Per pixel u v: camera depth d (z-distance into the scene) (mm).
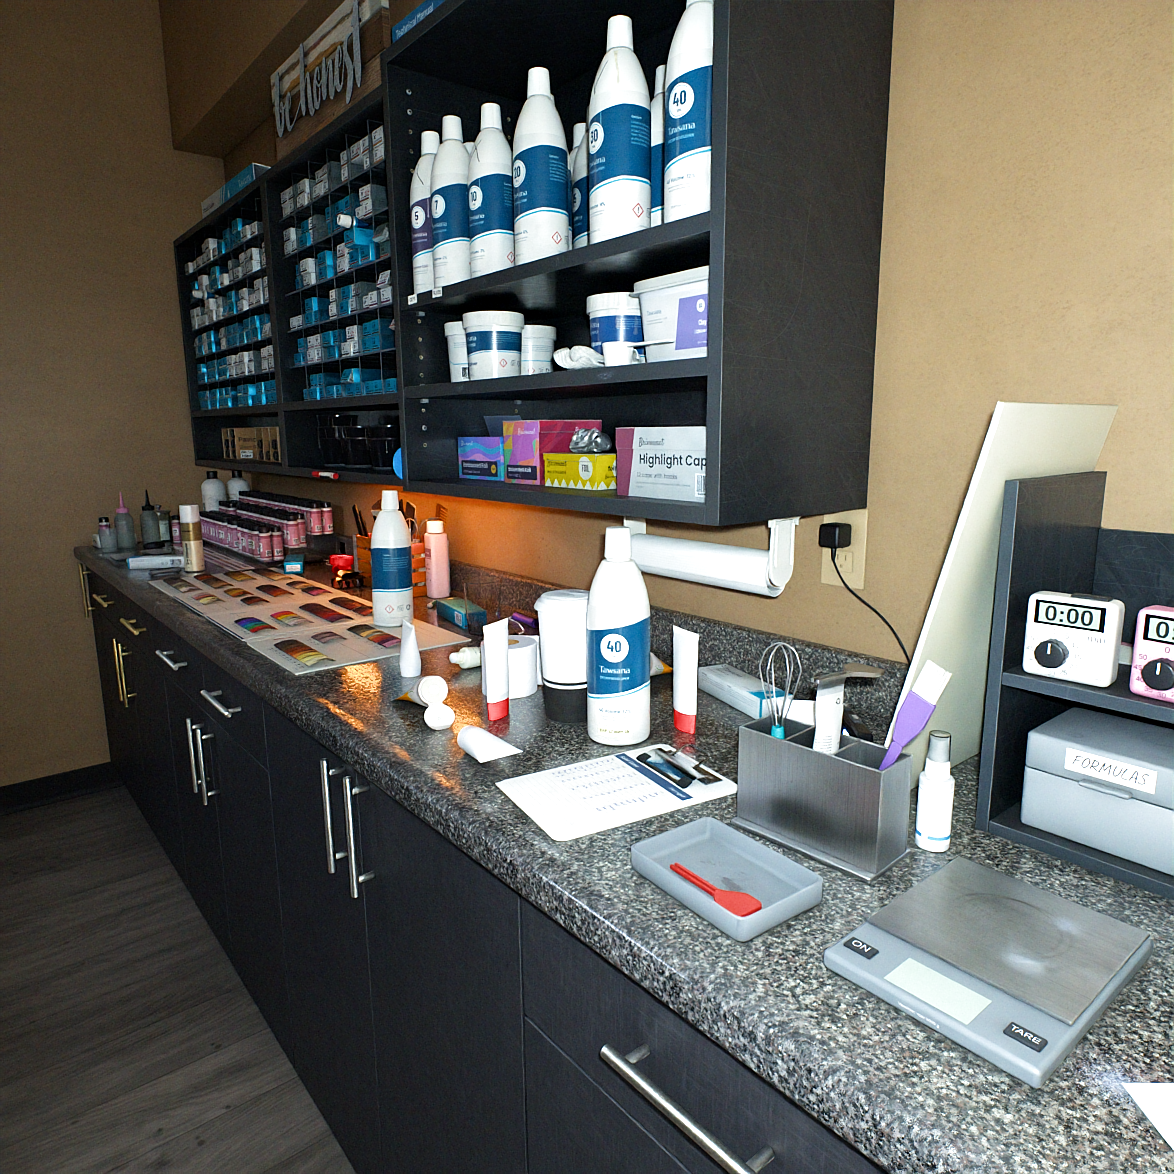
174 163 2886
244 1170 1455
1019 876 709
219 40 2374
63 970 2003
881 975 559
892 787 703
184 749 1971
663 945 618
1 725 2793
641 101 1008
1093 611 700
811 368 999
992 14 918
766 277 924
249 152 2766
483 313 1324
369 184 1677
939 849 749
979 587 787
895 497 1084
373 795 1075
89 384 2817
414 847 994
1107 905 665
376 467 1930
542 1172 847
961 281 982
